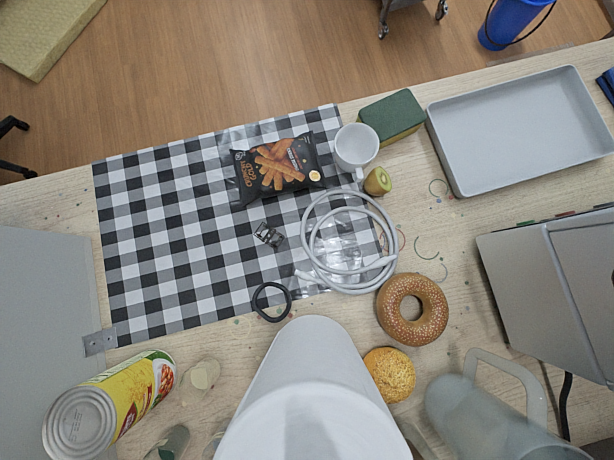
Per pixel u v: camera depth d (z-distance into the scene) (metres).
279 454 0.129
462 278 0.339
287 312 0.326
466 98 0.369
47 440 0.222
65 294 0.296
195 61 1.376
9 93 1.353
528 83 0.378
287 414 0.131
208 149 0.369
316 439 0.129
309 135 0.344
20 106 1.340
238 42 1.394
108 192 0.360
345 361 0.181
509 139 0.367
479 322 0.329
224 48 1.388
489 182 0.357
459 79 0.387
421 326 0.301
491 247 0.305
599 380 0.214
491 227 0.349
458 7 1.421
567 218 0.229
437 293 0.304
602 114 0.376
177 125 1.316
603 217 0.185
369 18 1.413
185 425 0.312
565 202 0.354
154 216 0.354
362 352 0.325
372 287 0.330
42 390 0.249
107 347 0.326
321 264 0.329
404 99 0.346
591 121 0.362
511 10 1.176
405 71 1.358
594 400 0.314
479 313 0.331
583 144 0.365
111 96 1.346
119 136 1.308
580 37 1.384
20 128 1.290
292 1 1.435
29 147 1.302
